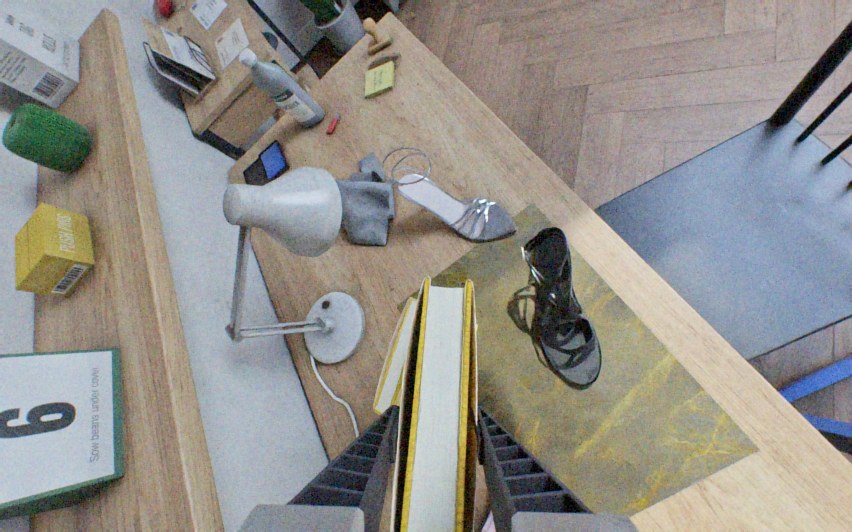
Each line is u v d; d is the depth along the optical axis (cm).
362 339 72.9
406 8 204.0
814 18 117.3
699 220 77.5
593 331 53.1
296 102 88.7
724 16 129.4
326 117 95.6
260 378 70.6
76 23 97.5
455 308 19.4
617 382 52.2
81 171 51.0
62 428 29.4
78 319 40.5
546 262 59.9
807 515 41.2
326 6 191.7
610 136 135.8
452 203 68.4
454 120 77.3
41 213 41.5
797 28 118.6
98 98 55.5
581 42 151.2
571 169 138.9
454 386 16.8
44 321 44.0
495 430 14.8
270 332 62.0
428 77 83.7
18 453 27.1
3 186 53.4
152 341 33.5
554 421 54.4
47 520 33.3
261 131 167.6
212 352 65.1
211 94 109.2
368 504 10.0
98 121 53.1
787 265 69.4
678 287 76.0
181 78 108.6
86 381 32.2
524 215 64.9
